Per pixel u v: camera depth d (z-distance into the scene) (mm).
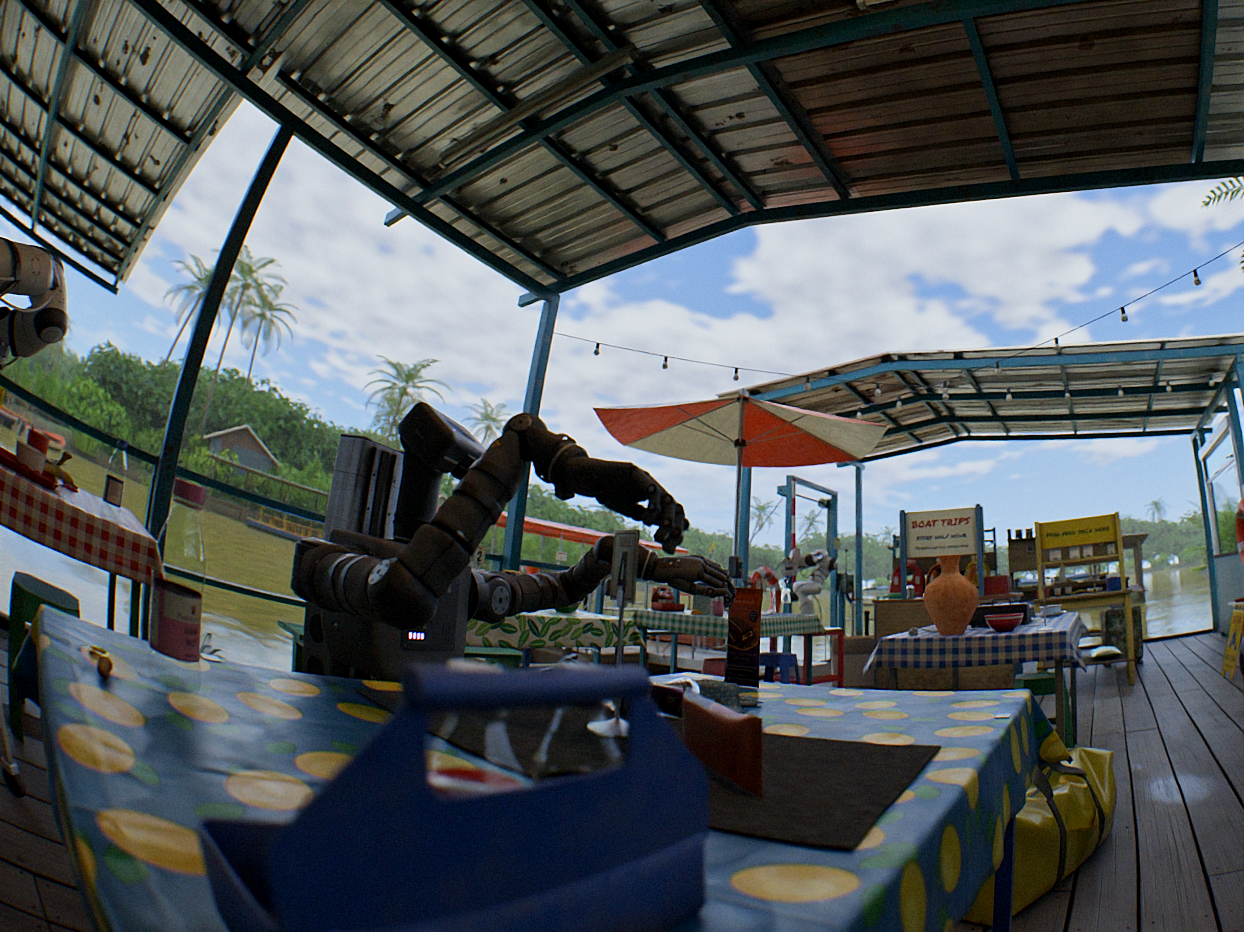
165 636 260
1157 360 4876
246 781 186
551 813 175
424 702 145
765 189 3517
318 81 2370
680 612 3616
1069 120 2696
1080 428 7749
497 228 3568
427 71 2495
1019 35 2300
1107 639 4920
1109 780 1451
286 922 59
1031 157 3010
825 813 391
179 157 2453
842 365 5922
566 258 3931
